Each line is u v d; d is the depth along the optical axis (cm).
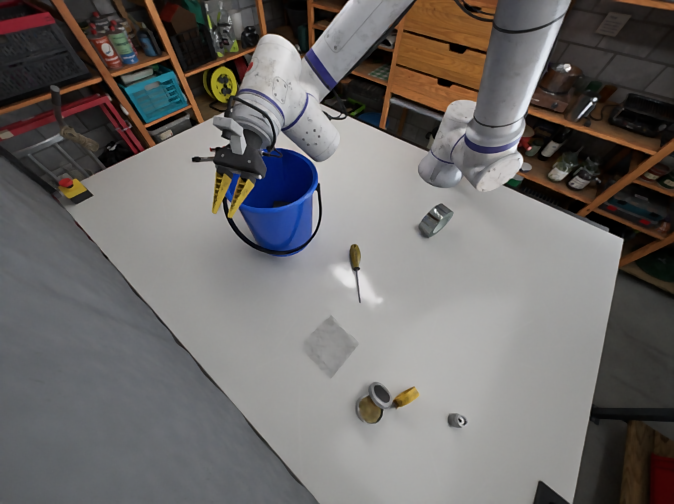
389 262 85.6
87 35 140.3
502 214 99.0
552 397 64.2
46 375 22.6
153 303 75.8
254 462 44.3
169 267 82.8
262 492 37.5
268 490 39.8
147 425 28.5
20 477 15.1
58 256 49.4
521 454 57.7
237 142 44.8
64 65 135.8
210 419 43.7
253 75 45.6
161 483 23.5
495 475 55.5
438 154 98.8
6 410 17.3
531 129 177.1
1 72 120.0
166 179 106.1
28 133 168.7
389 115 267.6
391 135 128.1
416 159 117.2
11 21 114.2
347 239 90.6
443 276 83.0
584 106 139.3
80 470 18.4
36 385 20.9
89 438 21.1
